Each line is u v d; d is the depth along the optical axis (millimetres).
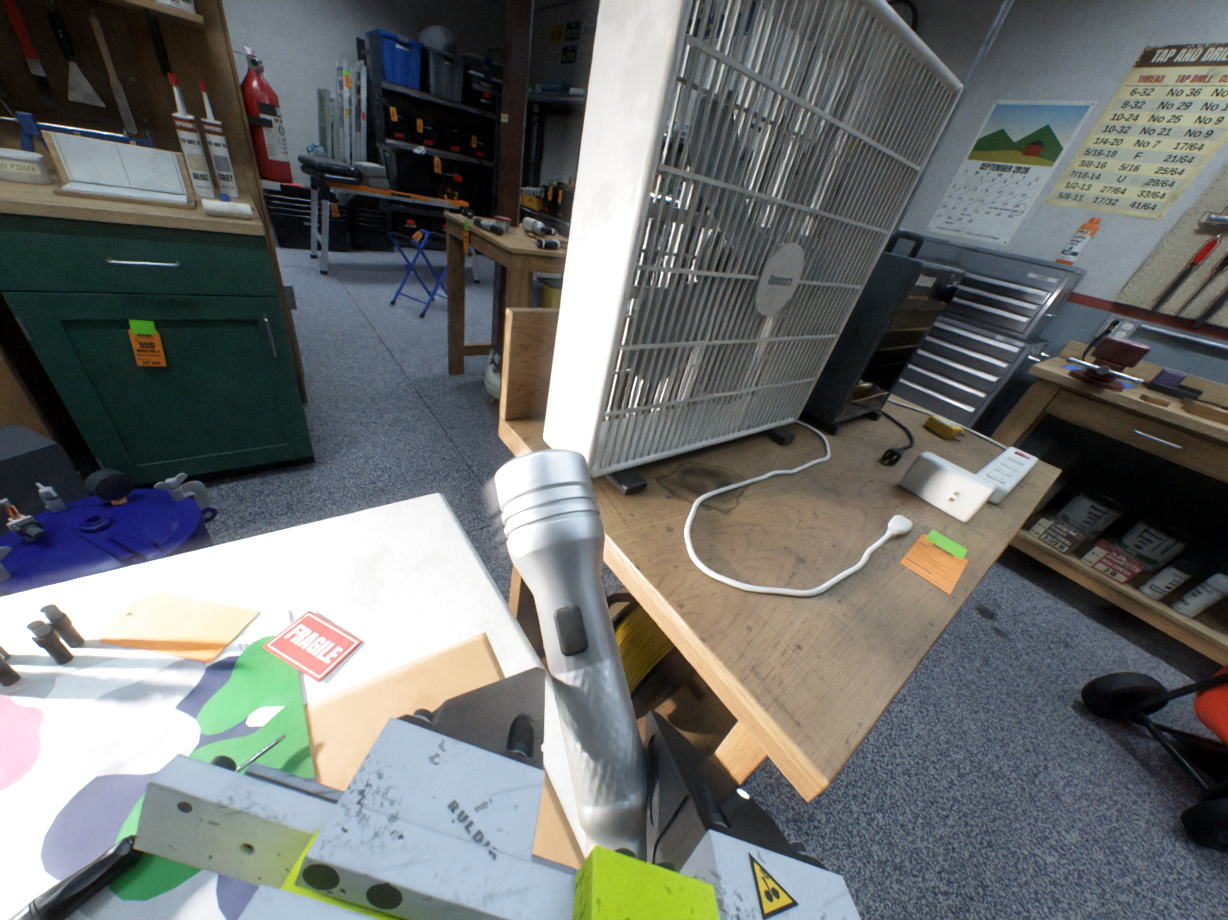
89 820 307
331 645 441
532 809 100
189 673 395
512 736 125
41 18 1168
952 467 675
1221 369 1851
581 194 426
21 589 761
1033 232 2210
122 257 1111
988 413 2288
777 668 387
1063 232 2129
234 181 1455
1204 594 1664
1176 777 1329
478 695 134
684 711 979
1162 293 1917
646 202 371
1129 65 1882
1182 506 2006
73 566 804
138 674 387
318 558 526
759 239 491
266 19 4154
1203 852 1157
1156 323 1961
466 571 554
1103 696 1403
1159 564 1910
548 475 179
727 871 106
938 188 2472
